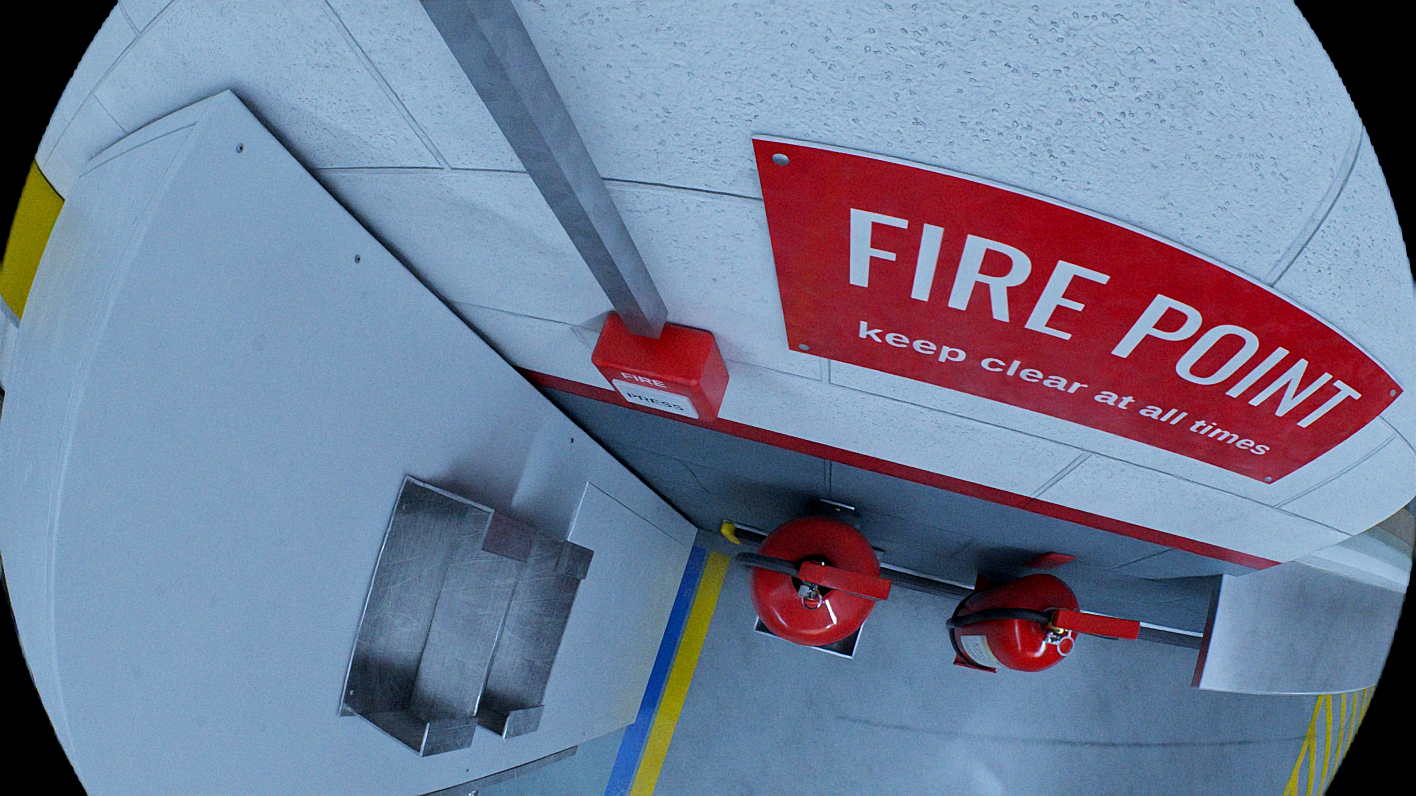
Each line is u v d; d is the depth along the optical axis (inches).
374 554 22.02
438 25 8.06
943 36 6.97
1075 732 58.14
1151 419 14.06
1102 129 7.16
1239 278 7.97
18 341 13.82
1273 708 50.05
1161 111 6.22
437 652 25.63
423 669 25.49
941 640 65.02
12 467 10.45
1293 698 49.05
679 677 68.87
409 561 23.96
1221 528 19.55
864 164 9.94
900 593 67.51
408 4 8.63
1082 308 11.21
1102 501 21.78
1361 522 12.59
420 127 12.62
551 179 11.98
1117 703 57.93
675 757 66.03
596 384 28.92
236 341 14.13
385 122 12.64
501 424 29.05
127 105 12.26
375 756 23.13
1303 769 42.51
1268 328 8.54
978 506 28.17
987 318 13.04
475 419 26.94
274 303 15.21
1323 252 6.05
